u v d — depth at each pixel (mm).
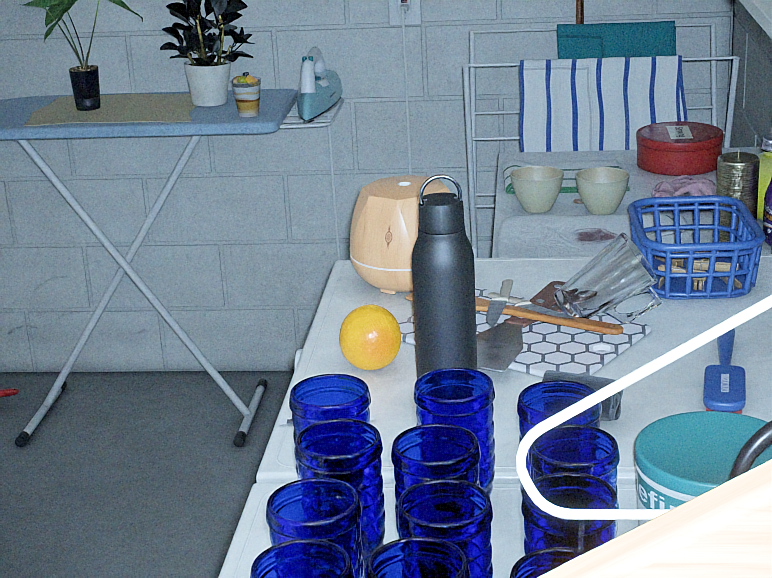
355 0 3687
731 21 3616
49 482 3532
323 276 3984
